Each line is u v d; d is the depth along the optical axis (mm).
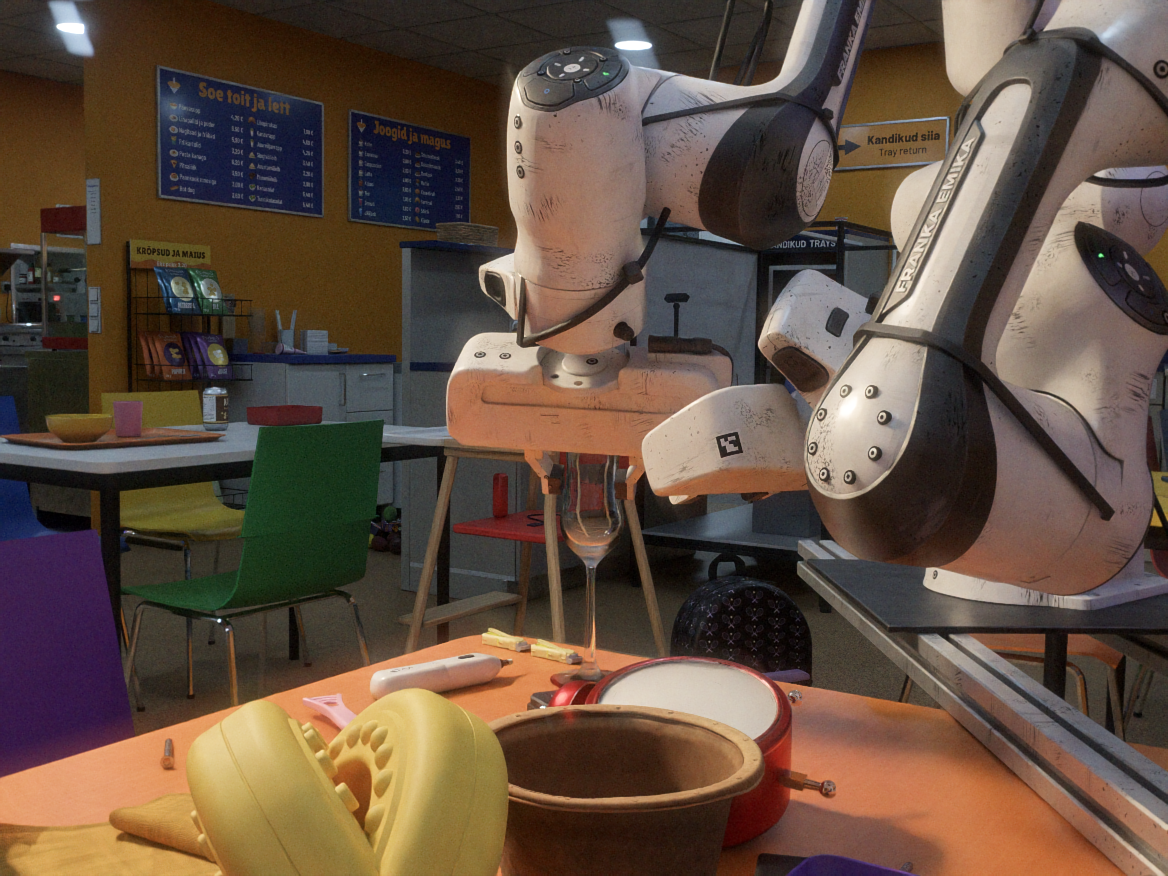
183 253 6125
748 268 5940
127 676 2720
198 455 2741
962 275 557
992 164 571
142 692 3521
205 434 3130
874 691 3641
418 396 4880
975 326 553
